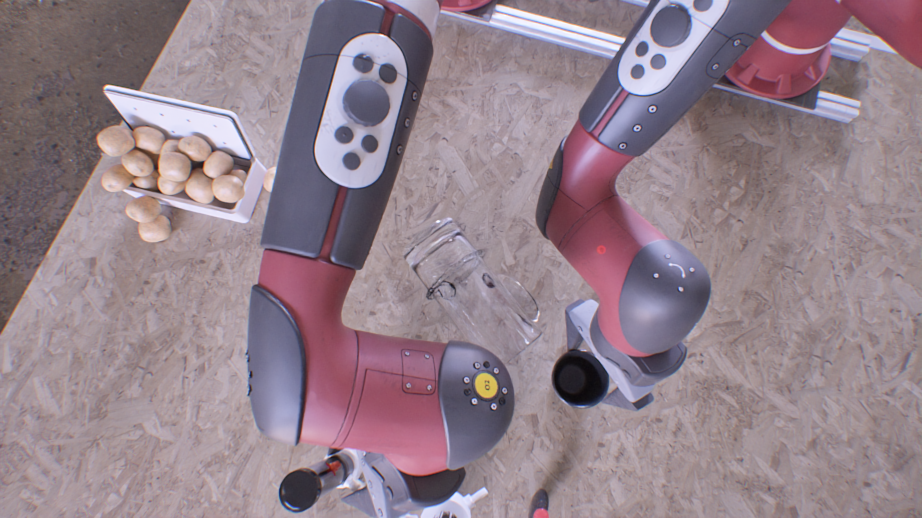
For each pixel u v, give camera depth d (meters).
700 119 0.987
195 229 0.953
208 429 0.858
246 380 0.877
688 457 0.827
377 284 0.916
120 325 0.908
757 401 0.847
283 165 0.363
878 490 0.807
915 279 0.894
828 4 0.789
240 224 0.954
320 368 0.345
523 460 0.832
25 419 0.870
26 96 2.018
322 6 0.376
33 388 0.883
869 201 0.934
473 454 0.392
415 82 0.386
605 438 0.838
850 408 0.841
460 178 0.967
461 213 0.948
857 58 1.003
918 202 0.931
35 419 0.869
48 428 0.865
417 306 0.904
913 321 0.875
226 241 0.945
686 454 0.828
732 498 0.810
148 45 2.070
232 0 1.089
